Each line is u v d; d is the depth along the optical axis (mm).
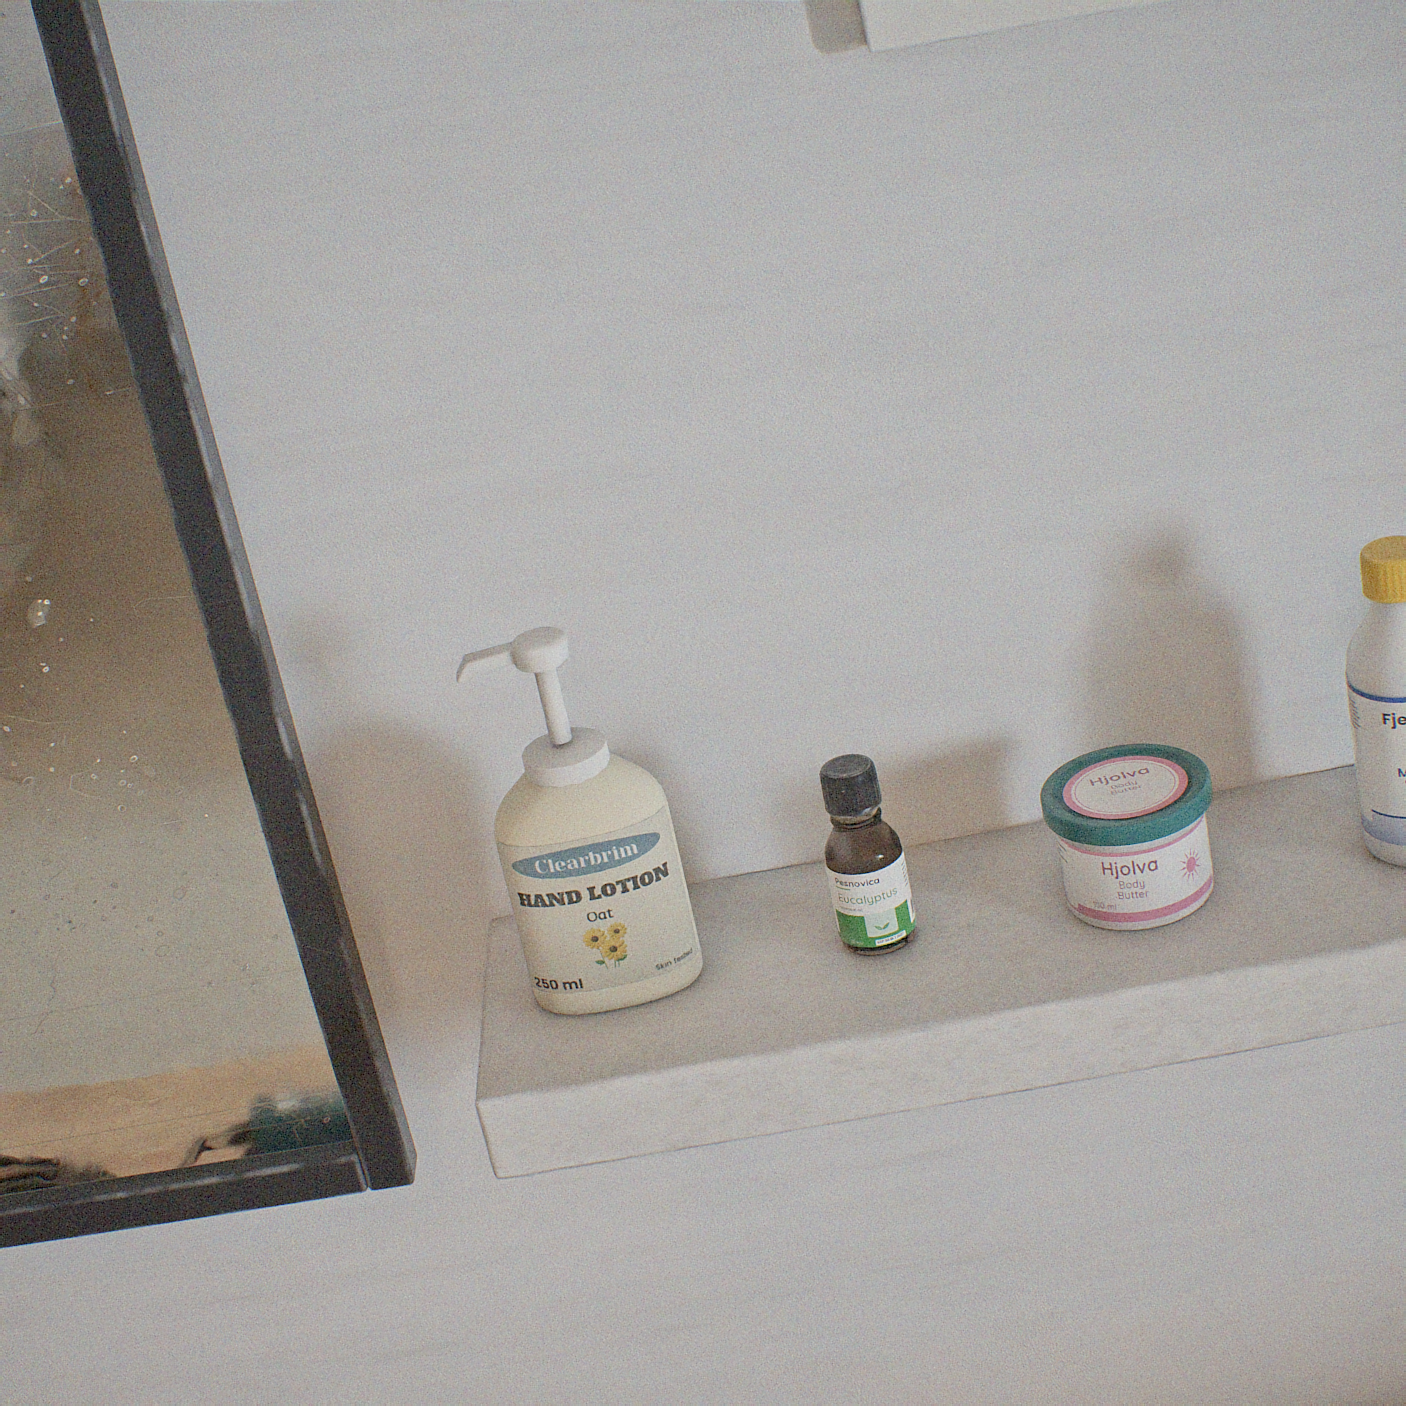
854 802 1270
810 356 1278
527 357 1276
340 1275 1481
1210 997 1243
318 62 1218
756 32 1217
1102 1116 1448
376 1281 1483
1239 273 1265
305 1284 1483
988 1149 1455
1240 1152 1459
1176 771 1285
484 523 1309
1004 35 1219
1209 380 1285
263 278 1258
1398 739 1249
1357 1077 1441
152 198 1242
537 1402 1517
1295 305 1271
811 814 1373
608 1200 1463
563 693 1345
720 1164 1455
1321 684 1349
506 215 1249
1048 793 1287
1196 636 1338
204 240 1250
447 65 1220
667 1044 1271
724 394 1285
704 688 1345
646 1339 1501
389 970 1405
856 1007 1269
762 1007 1283
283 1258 1476
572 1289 1487
